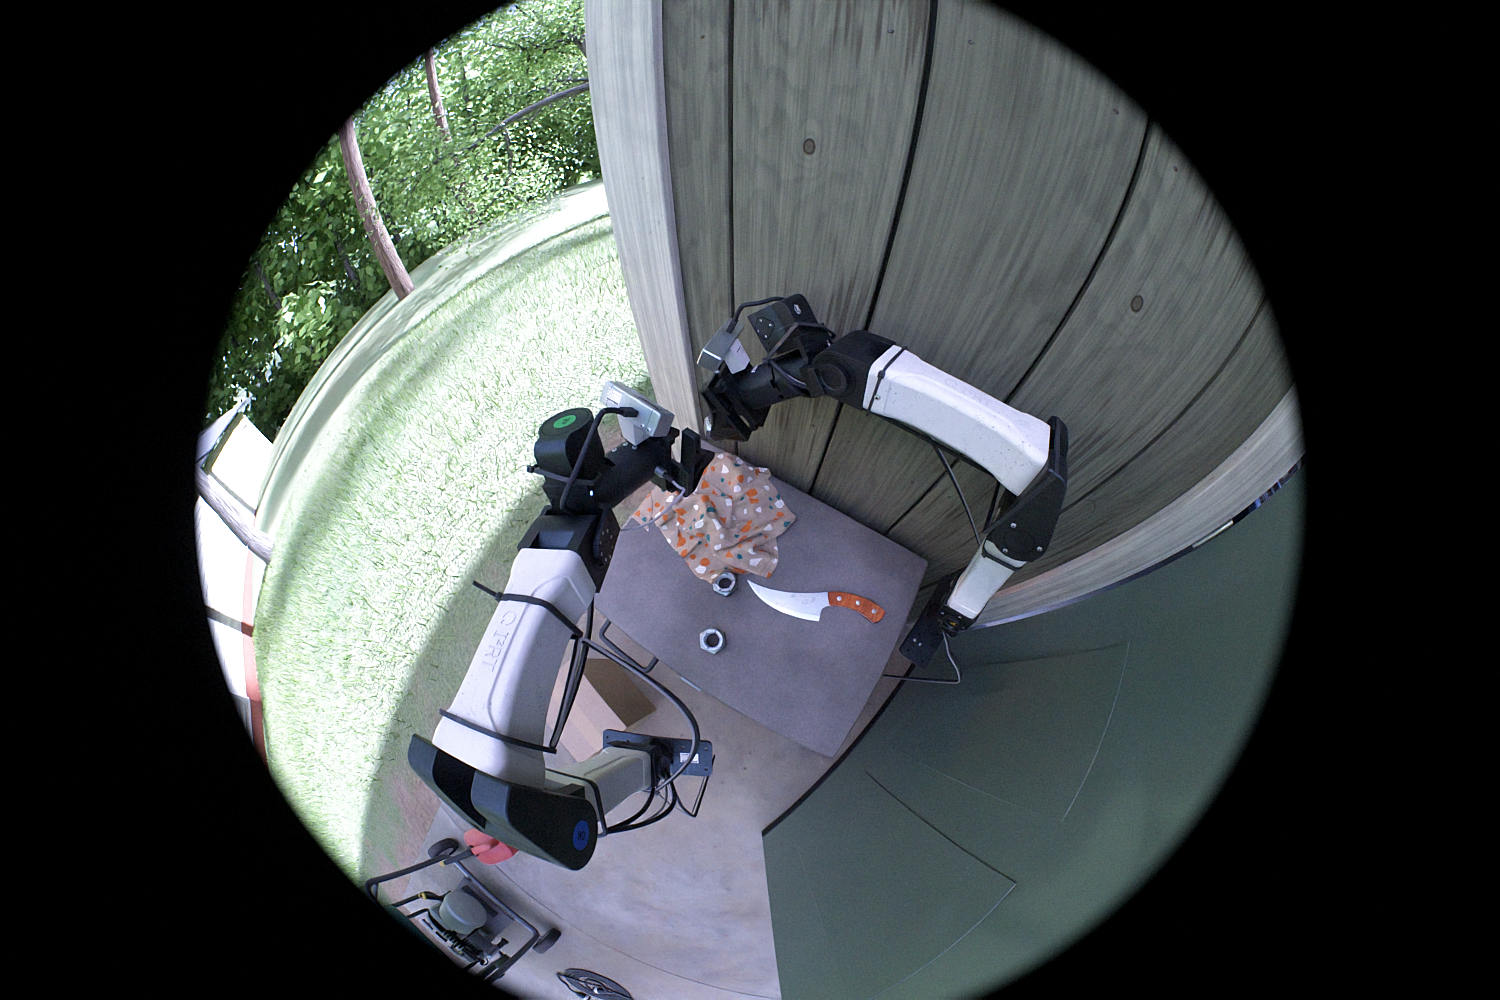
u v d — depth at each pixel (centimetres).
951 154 11.9
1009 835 14.9
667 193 27.6
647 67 9.5
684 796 71.8
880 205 20.4
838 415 51.2
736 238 31.6
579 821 11.3
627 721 63.8
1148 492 19.0
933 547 60.4
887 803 42.9
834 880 28.5
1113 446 20.9
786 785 74.9
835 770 73.6
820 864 35.7
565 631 20.3
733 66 10.1
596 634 98.5
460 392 160.4
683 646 51.5
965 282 22.1
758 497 64.2
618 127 18.3
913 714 67.2
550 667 17.4
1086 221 8.4
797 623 53.9
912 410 26.4
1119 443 20.0
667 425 29.7
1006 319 22.1
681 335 49.8
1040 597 45.8
